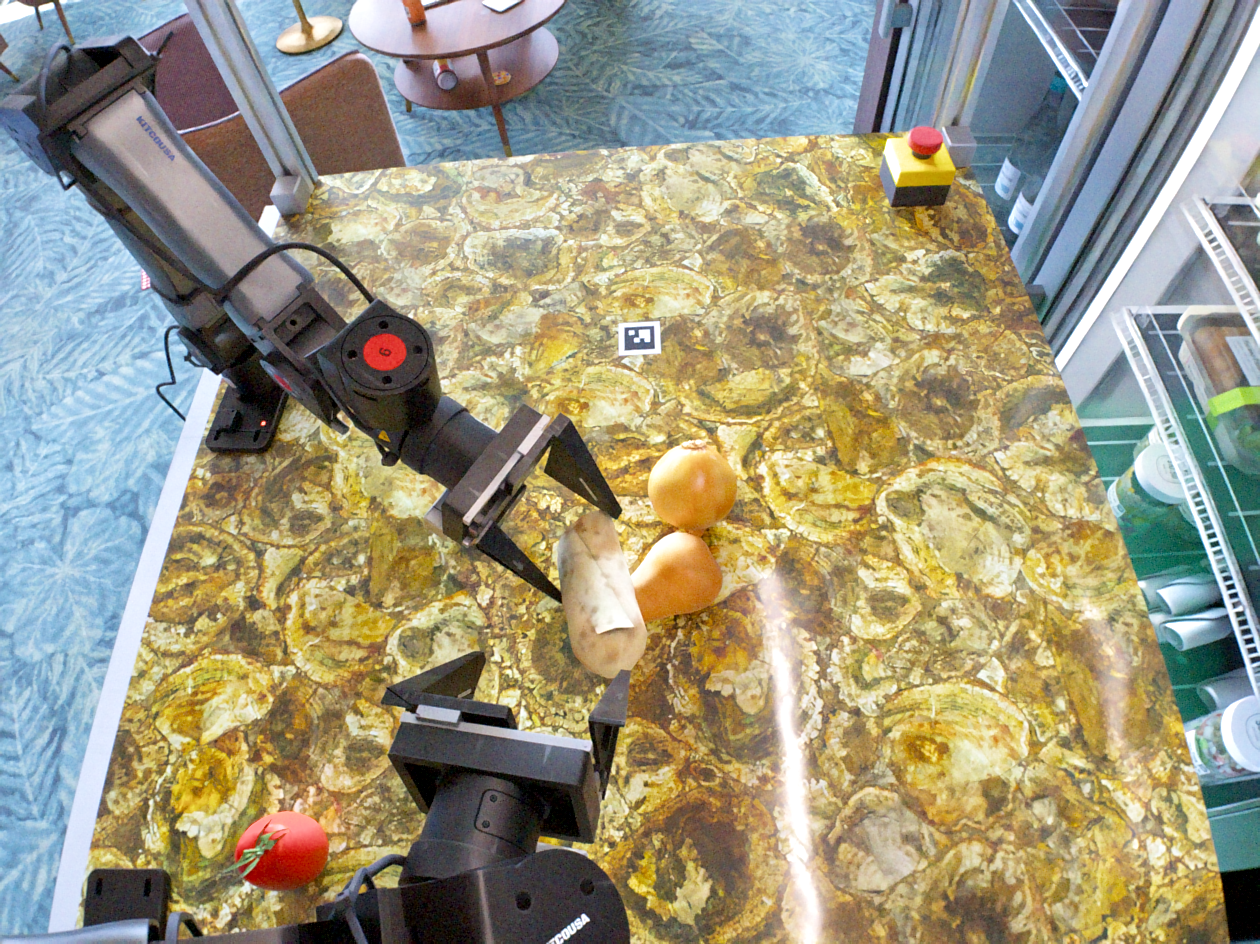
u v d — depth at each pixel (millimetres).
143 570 700
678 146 964
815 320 787
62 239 2427
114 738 612
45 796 1419
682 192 914
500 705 360
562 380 774
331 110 1493
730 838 534
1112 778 525
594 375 774
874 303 793
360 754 589
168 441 1894
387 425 485
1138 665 568
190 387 1987
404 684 385
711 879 521
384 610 655
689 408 741
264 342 510
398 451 527
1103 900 481
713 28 2716
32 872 1334
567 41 2750
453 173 976
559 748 345
